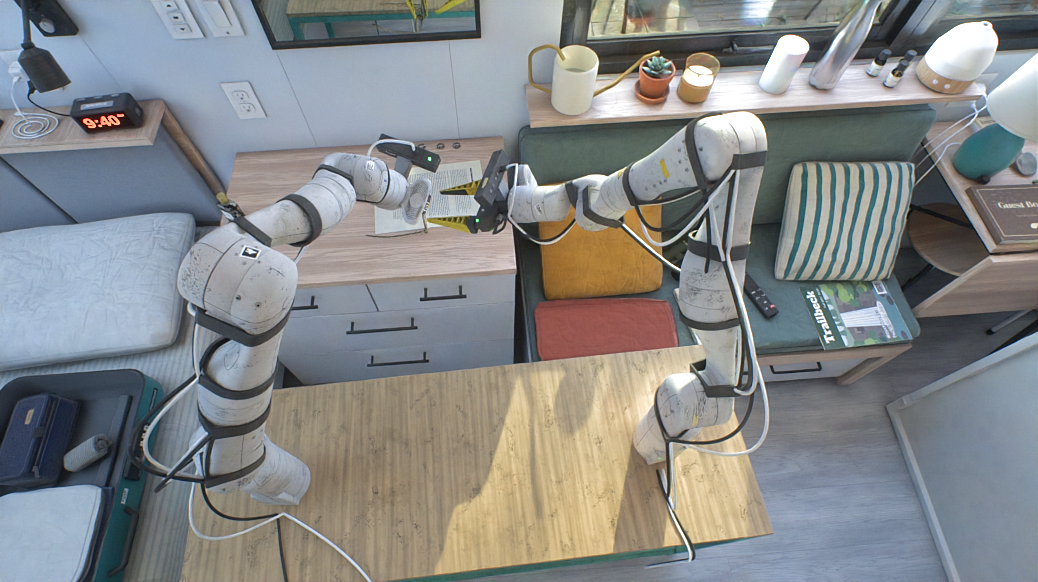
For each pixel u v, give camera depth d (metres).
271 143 1.511
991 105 1.375
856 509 1.797
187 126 1.436
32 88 1.252
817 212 1.583
